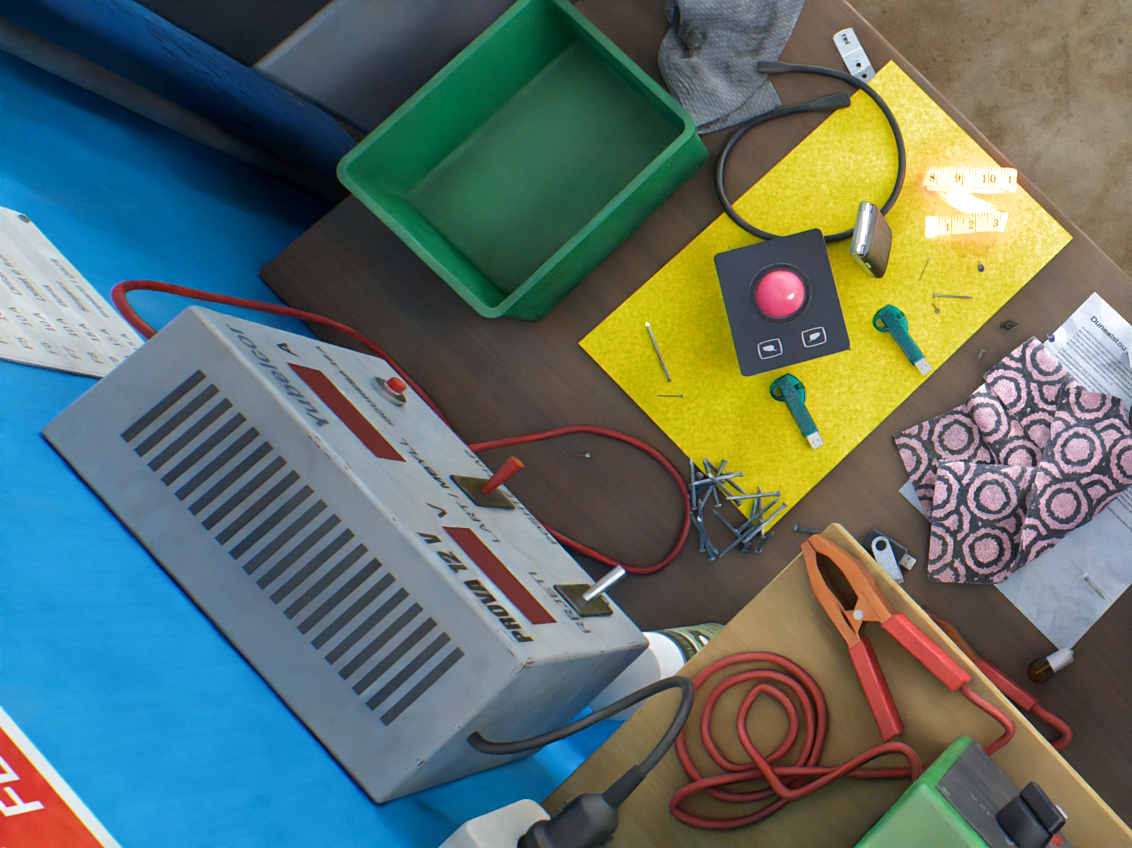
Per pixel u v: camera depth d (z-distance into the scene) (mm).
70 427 764
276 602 747
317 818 685
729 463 1228
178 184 1304
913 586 1213
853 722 858
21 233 944
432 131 1235
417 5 1333
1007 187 1260
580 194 1272
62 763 579
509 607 782
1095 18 2214
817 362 1245
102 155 1205
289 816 669
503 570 819
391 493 780
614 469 1230
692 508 1219
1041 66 2199
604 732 1052
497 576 804
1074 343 1253
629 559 1216
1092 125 2181
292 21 1232
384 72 1370
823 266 1218
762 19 1301
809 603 871
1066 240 1267
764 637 867
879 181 1276
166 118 1299
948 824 647
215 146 1374
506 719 794
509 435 1235
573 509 1223
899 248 1265
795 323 1208
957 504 1205
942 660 840
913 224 1269
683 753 849
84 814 561
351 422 818
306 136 1912
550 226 1266
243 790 657
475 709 739
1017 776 853
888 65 1297
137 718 639
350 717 737
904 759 854
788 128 1289
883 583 874
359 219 1270
